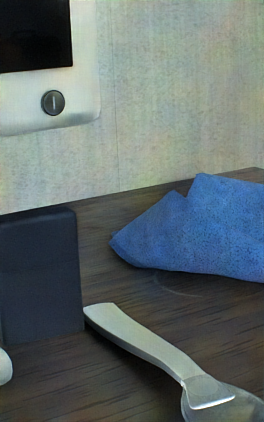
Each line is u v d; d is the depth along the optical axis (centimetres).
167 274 37.7
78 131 56.5
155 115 60.1
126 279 37.2
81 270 38.9
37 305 30.0
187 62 60.7
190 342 29.6
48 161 55.6
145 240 38.2
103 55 56.3
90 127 57.0
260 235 38.5
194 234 35.9
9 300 29.5
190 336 30.1
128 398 25.3
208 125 63.3
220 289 35.2
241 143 65.8
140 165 60.3
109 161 58.5
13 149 53.8
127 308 33.5
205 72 62.0
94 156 57.7
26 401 25.3
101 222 48.0
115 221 48.1
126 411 24.4
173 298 34.4
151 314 32.6
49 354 29.1
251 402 23.3
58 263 30.0
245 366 27.2
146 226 38.6
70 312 30.7
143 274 37.9
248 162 66.7
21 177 54.6
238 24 62.9
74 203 53.4
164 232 37.3
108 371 27.4
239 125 65.2
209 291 35.0
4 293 29.3
